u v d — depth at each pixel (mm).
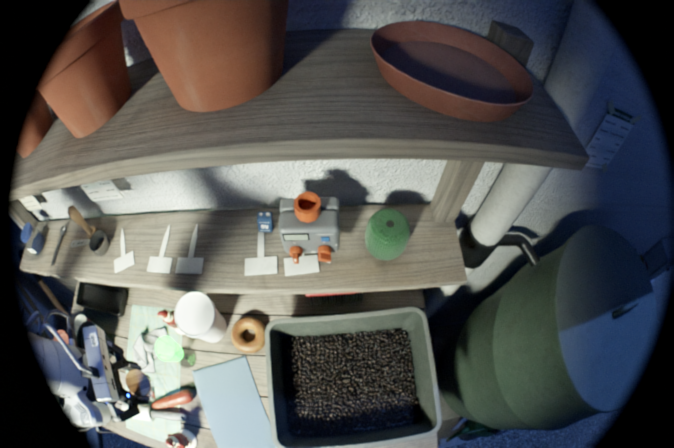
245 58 192
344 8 296
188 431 620
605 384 383
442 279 537
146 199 573
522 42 265
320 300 862
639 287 491
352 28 320
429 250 567
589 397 379
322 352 758
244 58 191
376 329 801
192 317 687
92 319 764
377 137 206
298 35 297
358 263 552
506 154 217
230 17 154
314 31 303
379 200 627
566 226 769
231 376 730
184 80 190
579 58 248
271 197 601
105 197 500
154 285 512
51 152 214
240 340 760
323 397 700
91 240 528
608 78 323
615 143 450
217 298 851
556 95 316
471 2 276
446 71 255
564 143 220
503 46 276
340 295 837
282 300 858
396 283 533
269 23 182
